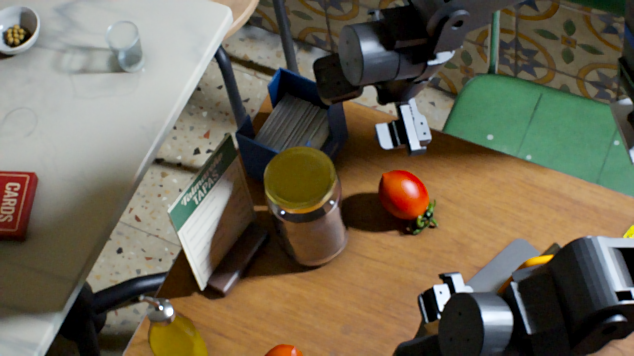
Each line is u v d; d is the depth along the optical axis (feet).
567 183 5.688
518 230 5.604
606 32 7.562
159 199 8.731
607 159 6.818
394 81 4.773
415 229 5.660
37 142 6.108
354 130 5.934
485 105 7.072
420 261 5.584
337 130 5.758
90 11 6.452
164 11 6.400
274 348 5.247
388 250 5.625
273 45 9.239
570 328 3.420
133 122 6.103
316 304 5.538
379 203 5.740
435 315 3.918
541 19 7.751
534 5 7.671
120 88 6.205
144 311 8.342
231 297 5.596
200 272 5.490
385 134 4.916
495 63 7.186
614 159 6.813
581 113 6.989
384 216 5.707
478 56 8.372
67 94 6.222
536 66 8.168
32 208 5.936
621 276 3.407
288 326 5.503
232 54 9.239
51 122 6.154
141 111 6.128
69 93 6.224
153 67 6.243
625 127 5.746
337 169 5.845
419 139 4.898
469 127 7.016
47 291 5.721
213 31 6.308
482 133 6.980
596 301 3.363
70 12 6.463
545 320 3.445
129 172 5.973
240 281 5.628
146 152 6.015
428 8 4.387
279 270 5.634
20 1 6.535
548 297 3.476
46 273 5.765
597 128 6.925
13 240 5.852
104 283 8.470
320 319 5.503
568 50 7.877
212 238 5.443
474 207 5.681
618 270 3.415
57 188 5.973
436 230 5.647
